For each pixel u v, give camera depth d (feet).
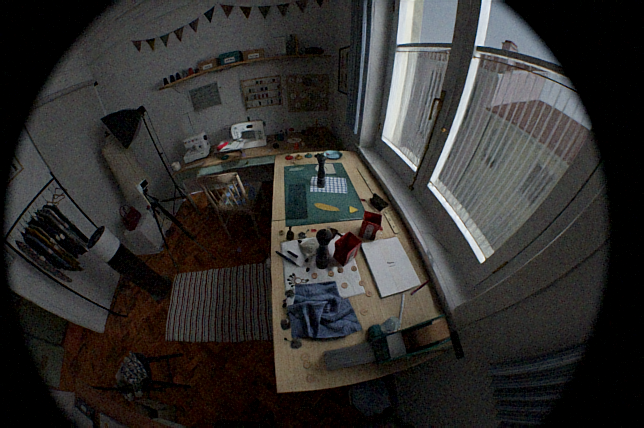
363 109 3.500
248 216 7.127
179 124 5.565
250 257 5.886
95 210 4.033
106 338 3.415
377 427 2.327
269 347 4.077
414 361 1.480
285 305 1.984
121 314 4.090
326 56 3.993
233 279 5.332
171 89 4.313
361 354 1.478
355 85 3.092
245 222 6.919
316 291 2.104
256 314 4.643
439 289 1.901
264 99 5.609
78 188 3.106
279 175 3.734
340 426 2.678
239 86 5.010
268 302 4.861
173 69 3.727
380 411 2.121
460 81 1.231
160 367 3.322
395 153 3.335
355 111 3.504
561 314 0.376
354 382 1.424
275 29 3.489
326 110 6.201
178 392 2.958
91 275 3.674
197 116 5.540
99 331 3.343
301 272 2.292
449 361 1.586
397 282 2.093
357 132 4.188
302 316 1.836
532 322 0.626
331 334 1.768
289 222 2.837
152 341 3.794
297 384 1.439
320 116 6.446
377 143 4.035
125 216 4.795
